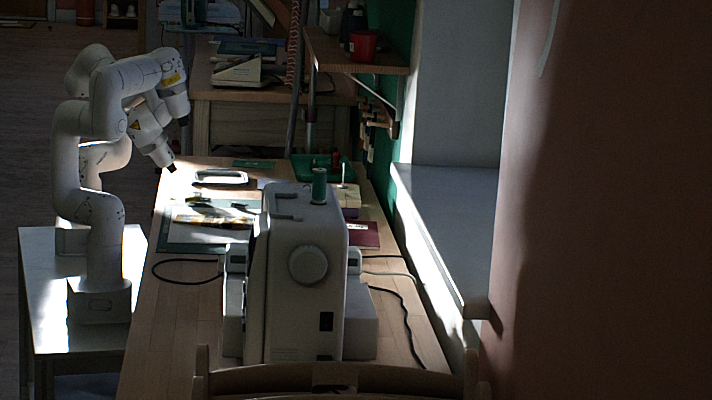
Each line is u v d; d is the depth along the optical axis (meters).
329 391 2.169
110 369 2.737
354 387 2.191
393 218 3.258
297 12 3.956
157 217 3.122
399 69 3.045
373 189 3.506
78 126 2.804
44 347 2.714
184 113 2.990
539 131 1.793
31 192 6.123
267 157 7.103
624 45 1.425
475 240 2.417
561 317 1.649
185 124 3.011
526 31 1.888
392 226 3.272
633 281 1.369
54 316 2.894
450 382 2.026
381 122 3.562
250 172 3.611
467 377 2.009
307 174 3.610
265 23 4.238
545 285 1.734
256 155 7.134
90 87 2.772
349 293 2.393
